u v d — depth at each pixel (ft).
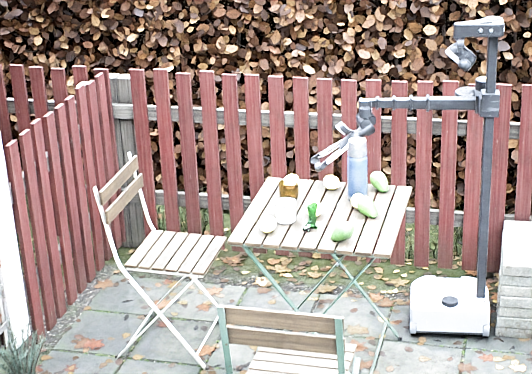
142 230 18.127
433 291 15.425
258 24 18.148
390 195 14.117
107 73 16.884
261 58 18.788
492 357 14.717
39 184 14.944
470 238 16.421
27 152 14.436
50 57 19.368
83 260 16.490
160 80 16.690
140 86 16.823
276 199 13.505
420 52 17.582
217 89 18.682
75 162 15.974
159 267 14.390
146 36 18.584
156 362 14.975
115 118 17.380
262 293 16.654
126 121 17.350
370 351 14.976
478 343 15.066
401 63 18.329
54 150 15.241
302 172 16.704
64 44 19.215
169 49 19.497
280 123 16.460
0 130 17.832
